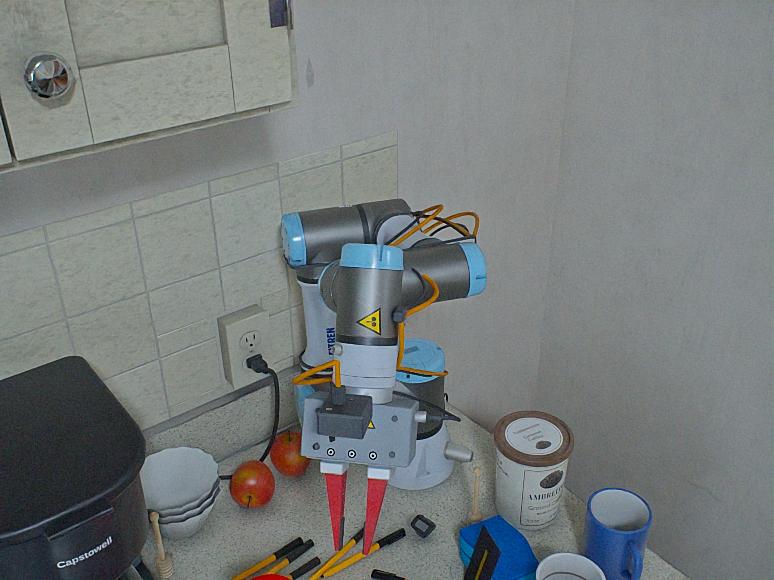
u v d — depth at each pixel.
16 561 0.755
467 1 1.259
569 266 1.623
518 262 1.602
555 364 1.749
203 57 0.681
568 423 1.777
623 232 1.487
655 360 1.523
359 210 1.070
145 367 1.147
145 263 1.083
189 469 1.179
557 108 1.492
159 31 0.657
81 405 0.871
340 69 1.161
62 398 0.883
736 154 1.262
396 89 1.239
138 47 0.652
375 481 0.794
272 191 1.165
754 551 1.481
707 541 1.564
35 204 0.966
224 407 1.244
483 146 1.409
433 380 1.150
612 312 1.570
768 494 1.416
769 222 1.254
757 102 1.209
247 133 1.107
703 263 1.372
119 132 0.661
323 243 1.047
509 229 1.543
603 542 1.034
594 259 1.564
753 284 1.309
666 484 1.601
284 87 0.741
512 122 1.431
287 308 1.270
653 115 1.358
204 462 1.167
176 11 0.660
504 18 1.321
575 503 1.189
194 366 1.200
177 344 1.166
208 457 1.164
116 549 0.802
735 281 1.334
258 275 1.208
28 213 0.965
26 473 0.781
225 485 1.231
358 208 1.073
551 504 1.127
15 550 0.747
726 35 1.215
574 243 1.593
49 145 0.630
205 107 0.700
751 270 1.304
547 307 1.712
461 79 1.315
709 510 1.535
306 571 1.081
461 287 0.891
